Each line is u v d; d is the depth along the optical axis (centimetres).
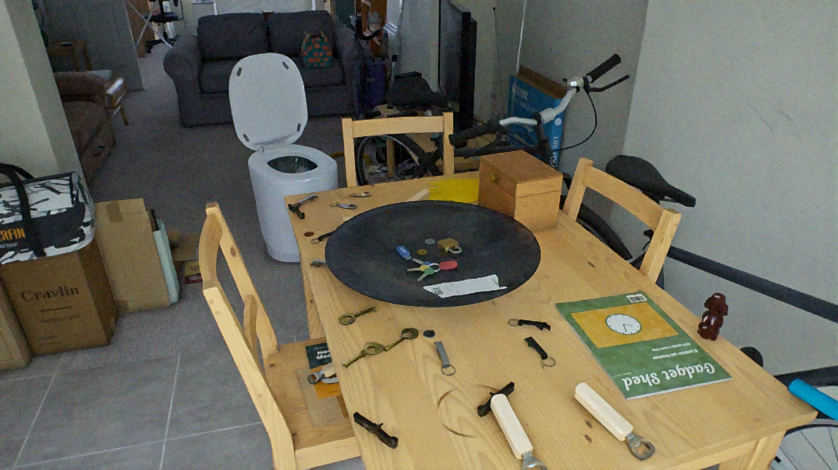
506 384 100.3
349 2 694.6
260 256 287.2
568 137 308.5
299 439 126.5
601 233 168.5
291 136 285.6
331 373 142.7
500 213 145.2
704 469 173.1
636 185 146.0
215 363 216.2
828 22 133.6
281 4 922.5
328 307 120.9
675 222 126.7
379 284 118.2
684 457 86.9
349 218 150.1
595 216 179.3
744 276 125.4
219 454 178.6
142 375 210.4
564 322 116.1
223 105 474.3
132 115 507.7
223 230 132.2
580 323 114.9
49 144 222.1
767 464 101.8
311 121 489.8
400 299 111.5
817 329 146.8
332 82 487.1
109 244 229.1
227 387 204.9
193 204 341.9
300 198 170.0
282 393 139.1
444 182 179.4
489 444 88.6
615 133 264.9
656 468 85.8
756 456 99.1
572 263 136.7
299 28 512.1
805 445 154.7
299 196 171.3
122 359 218.2
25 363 213.3
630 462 85.5
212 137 452.6
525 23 342.0
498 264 126.9
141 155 416.8
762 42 152.4
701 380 100.3
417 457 86.5
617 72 257.3
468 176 185.0
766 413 94.0
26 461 176.0
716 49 168.5
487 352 108.0
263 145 278.5
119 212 224.2
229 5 903.7
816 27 136.7
